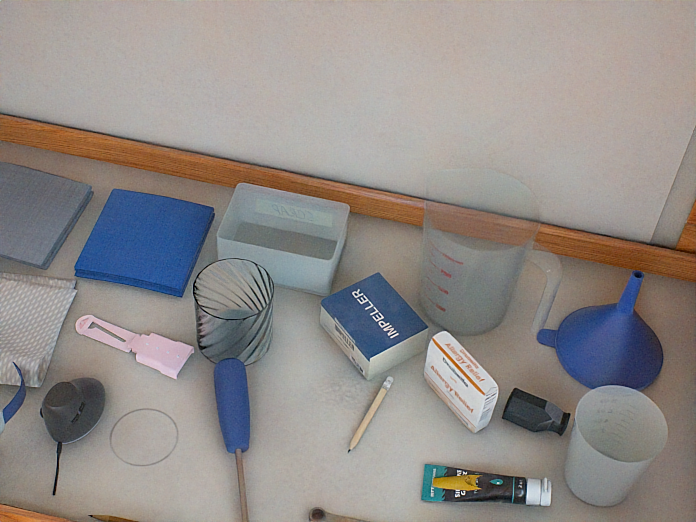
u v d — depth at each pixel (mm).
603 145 1174
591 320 1164
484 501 1056
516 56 1116
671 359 1195
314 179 1293
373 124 1223
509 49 1112
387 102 1196
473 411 1093
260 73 1205
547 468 1094
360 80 1182
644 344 1155
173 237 1241
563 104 1147
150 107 1278
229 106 1250
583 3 1056
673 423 1139
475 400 1080
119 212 1261
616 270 1276
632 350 1147
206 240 1266
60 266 1226
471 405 1091
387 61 1156
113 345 1156
